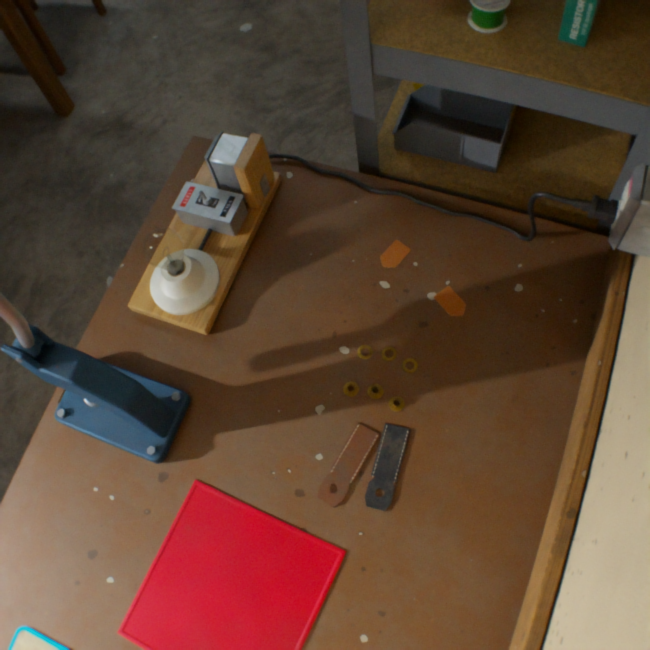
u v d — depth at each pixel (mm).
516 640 727
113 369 777
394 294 971
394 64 884
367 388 916
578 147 1117
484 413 883
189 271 950
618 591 493
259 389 934
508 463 851
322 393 921
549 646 651
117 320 1007
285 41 2478
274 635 793
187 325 969
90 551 863
